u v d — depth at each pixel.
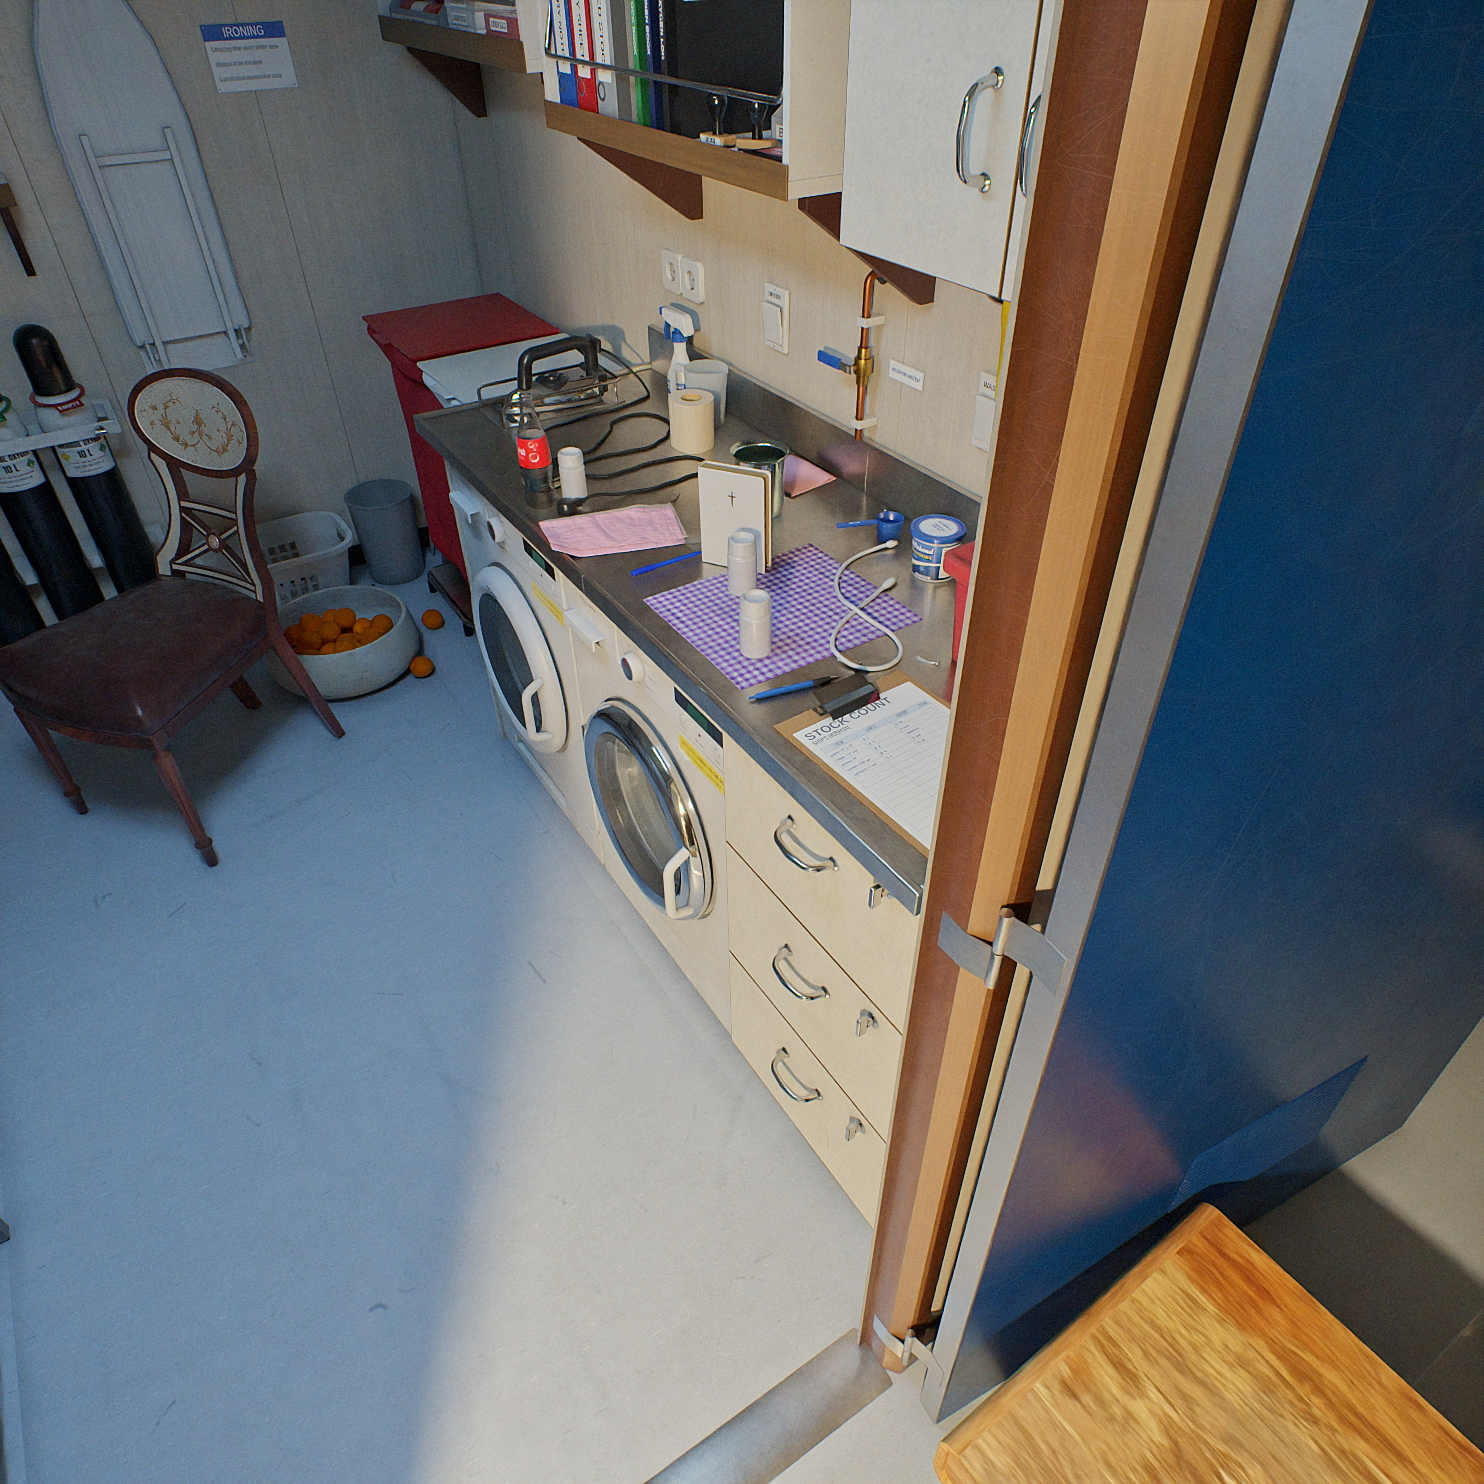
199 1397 1.582
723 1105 1.962
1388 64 0.463
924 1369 1.603
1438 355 0.605
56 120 2.538
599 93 1.728
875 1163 1.583
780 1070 1.802
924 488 1.794
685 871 1.798
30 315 2.745
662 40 1.549
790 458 2.035
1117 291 0.588
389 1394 1.583
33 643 2.294
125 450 3.036
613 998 2.158
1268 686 0.735
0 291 2.684
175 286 2.855
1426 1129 1.910
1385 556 0.707
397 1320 1.666
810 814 1.286
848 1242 1.757
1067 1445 1.194
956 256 1.180
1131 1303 1.316
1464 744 0.972
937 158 1.153
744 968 1.778
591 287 2.672
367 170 2.997
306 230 2.992
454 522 3.059
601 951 2.256
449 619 3.332
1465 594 0.796
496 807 2.625
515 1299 1.690
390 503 3.515
